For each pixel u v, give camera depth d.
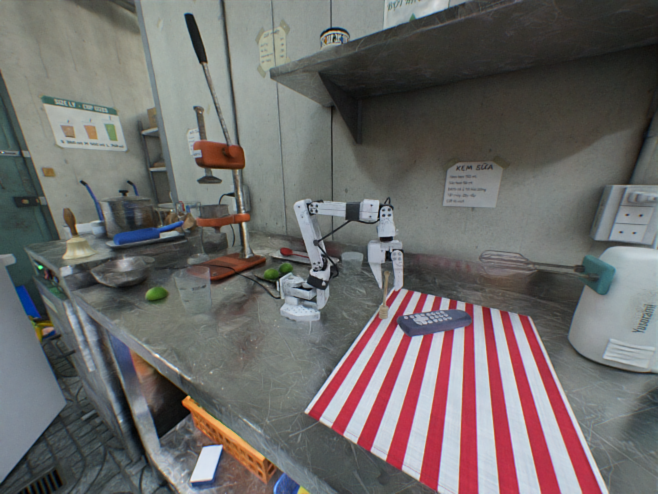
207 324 0.486
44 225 2.016
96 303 0.575
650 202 0.441
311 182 0.894
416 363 0.374
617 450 0.252
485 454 0.248
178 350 0.411
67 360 1.541
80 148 2.119
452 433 0.269
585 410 0.296
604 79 0.470
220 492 0.732
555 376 0.346
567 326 0.468
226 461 0.814
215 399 0.318
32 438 1.032
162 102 1.249
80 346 0.752
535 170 0.559
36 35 1.824
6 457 0.924
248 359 0.389
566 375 0.350
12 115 1.783
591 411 0.295
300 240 0.945
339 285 0.664
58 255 0.769
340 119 0.772
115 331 0.497
